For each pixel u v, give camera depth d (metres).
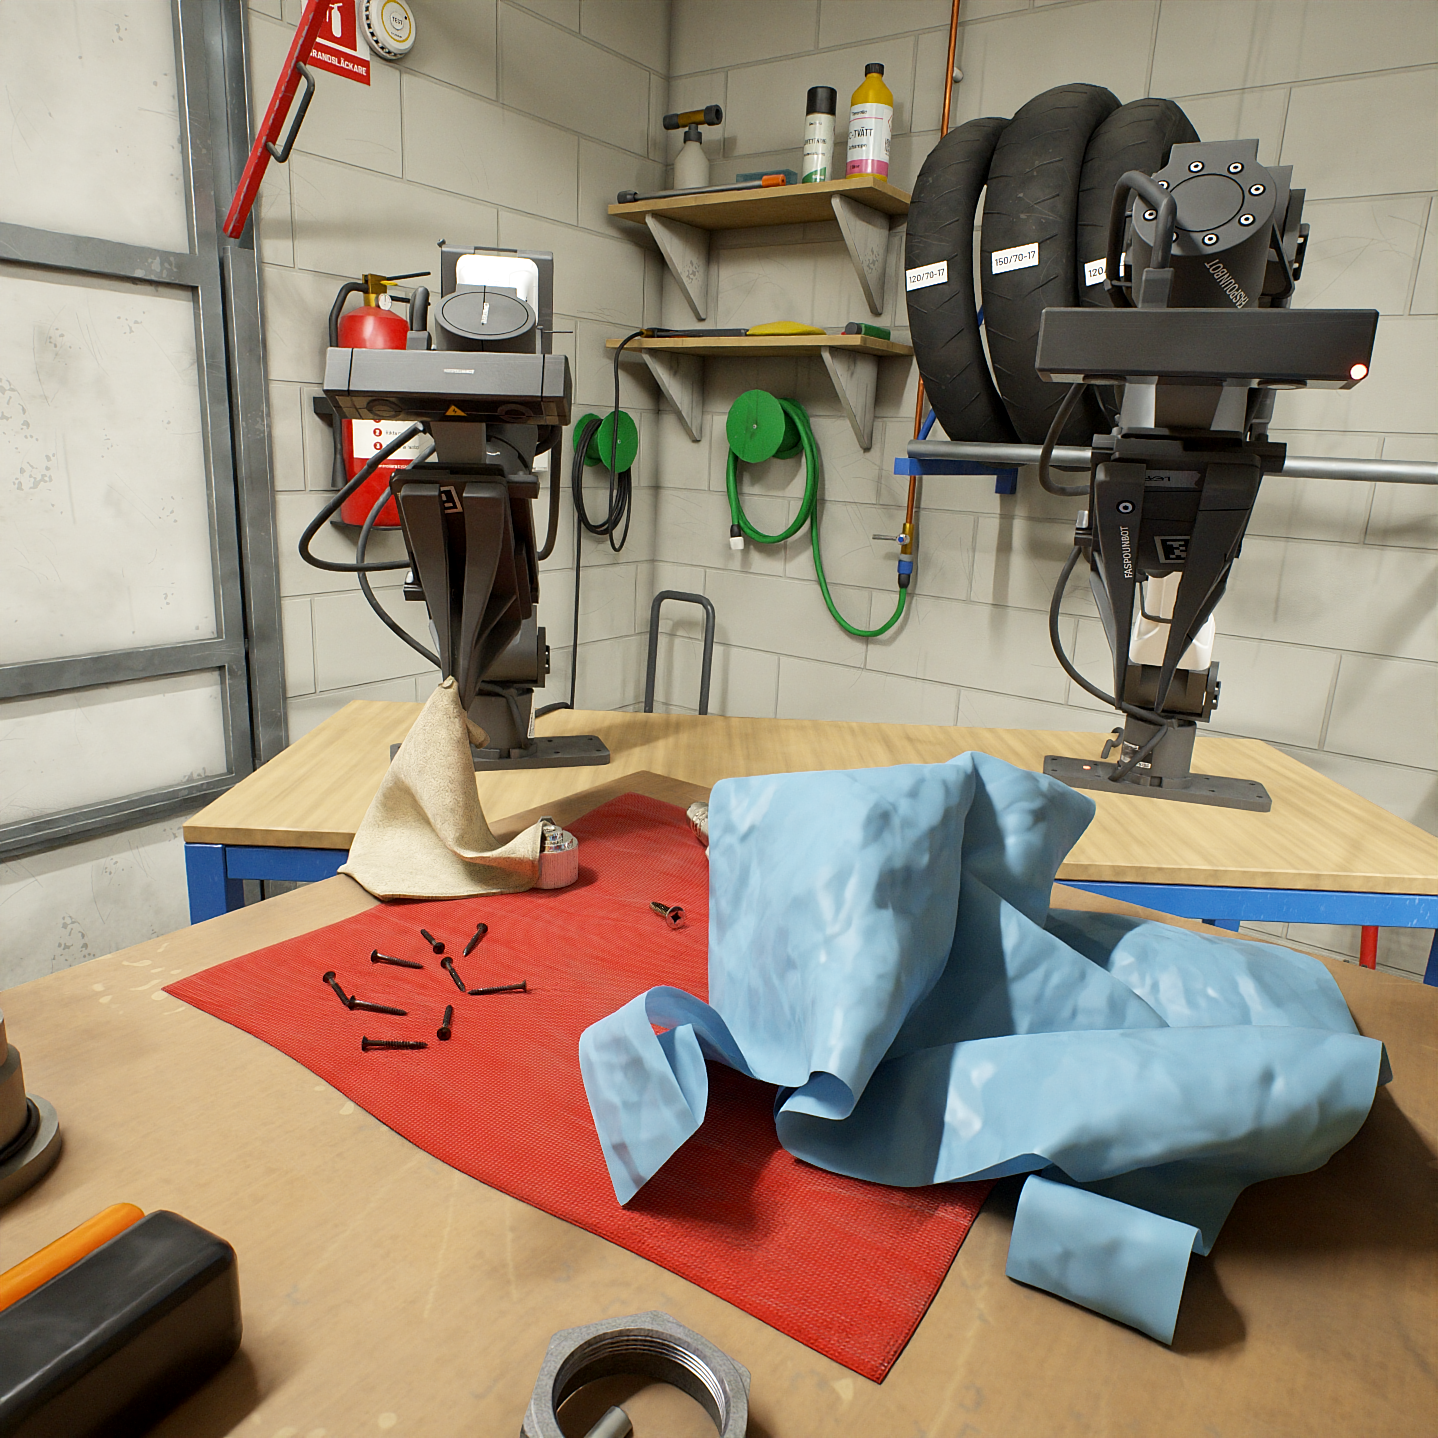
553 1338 0.265
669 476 2.860
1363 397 1.921
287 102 1.695
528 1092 0.391
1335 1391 0.281
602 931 0.520
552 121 2.364
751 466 2.703
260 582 1.982
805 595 2.678
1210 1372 0.285
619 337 2.666
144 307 1.775
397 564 0.918
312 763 0.967
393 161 2.060
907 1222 0.334
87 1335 0.239
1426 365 1.859
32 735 1.755
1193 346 0.425
